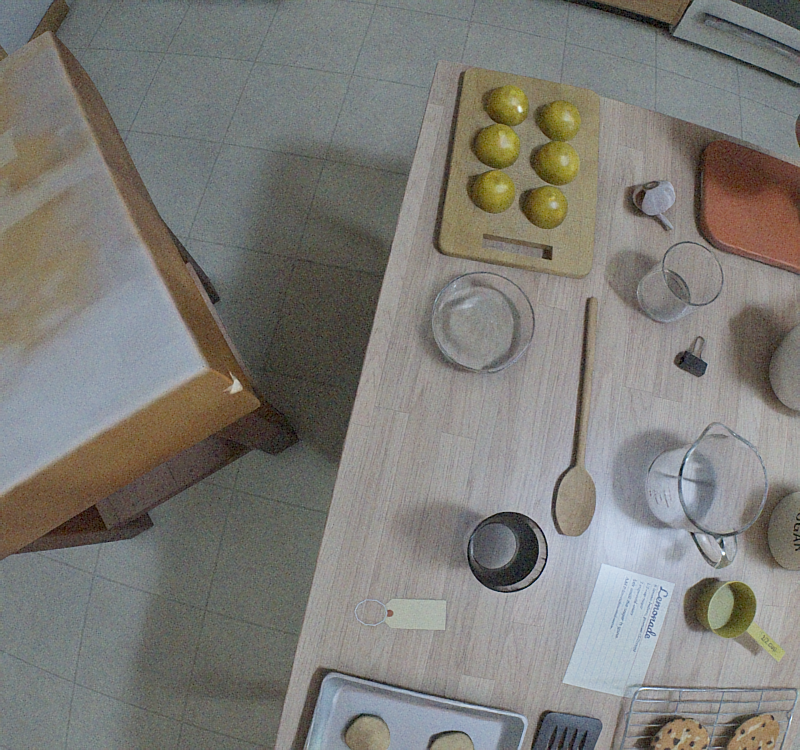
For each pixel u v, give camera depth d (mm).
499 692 650
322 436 1462
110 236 603
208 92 1675
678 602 670
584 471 696
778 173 773
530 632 665
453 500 698
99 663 1334
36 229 606
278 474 1442
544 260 746
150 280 592
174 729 1302
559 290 754
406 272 758
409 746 634
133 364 573
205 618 1366
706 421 718
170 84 1684
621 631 663
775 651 614
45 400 565
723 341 741
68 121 636
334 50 1706
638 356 736
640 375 731
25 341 579
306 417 1472
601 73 1697
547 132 777
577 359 735
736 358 736
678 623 664
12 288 592
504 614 670
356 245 1567
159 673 1333
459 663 658
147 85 1685
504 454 710
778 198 764
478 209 761
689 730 607
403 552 686
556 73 1693
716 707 639
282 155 1626
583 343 739
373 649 661
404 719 642
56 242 602
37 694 1308
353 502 698
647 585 675
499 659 658
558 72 1694
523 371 731
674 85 1695
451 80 822
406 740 636
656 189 735
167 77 1690
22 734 1279
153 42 1723
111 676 1328
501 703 647
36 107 642
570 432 715
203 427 718
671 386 728
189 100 1670
